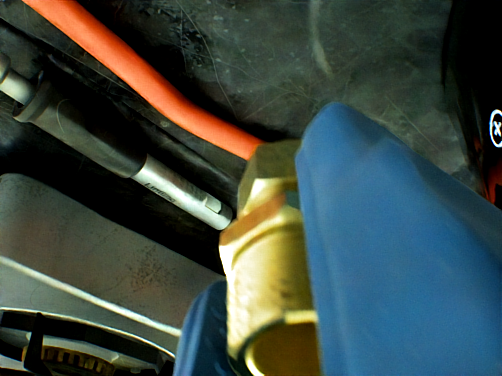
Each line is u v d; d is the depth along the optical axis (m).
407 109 0.266
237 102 0.274
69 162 0.337
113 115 0.292
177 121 0.267
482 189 0.197
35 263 0.295
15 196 0.303
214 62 0.251
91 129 0.274
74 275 0.313
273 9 0.221
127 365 0.470
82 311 0.338
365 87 0.256
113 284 0.334
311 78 0.254
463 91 0.202
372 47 0.233
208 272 0.408
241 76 0.258
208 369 0.069
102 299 0.324
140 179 0.308
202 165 0.327
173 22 0.231
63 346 0.397
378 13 0.216
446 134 0.279
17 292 0.321
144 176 0.307
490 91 0.170
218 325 0.079
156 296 0.359
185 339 0.078
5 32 0.242
